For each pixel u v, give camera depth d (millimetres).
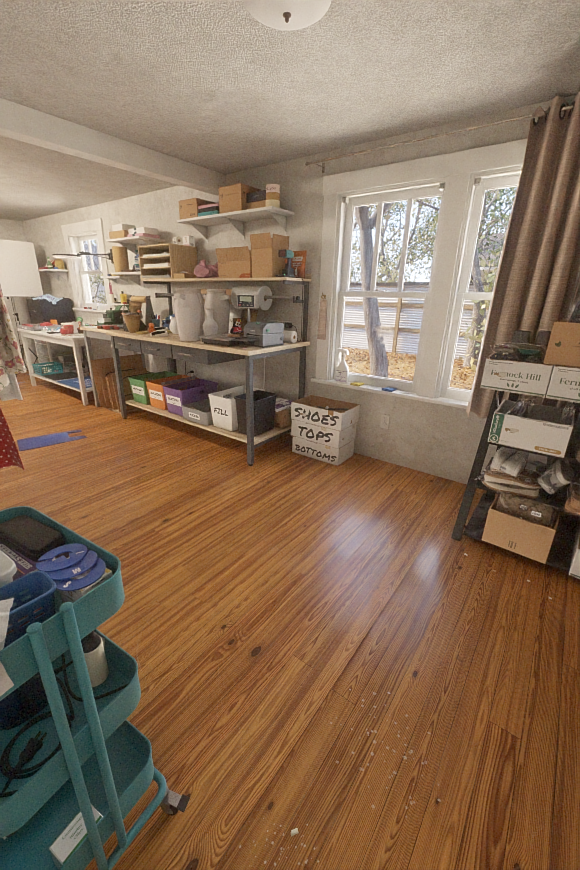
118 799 809
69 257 4634
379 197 2586
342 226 2737
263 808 969
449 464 2690
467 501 2073
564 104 1787
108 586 674
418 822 948
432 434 2707
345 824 942
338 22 1369
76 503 2330
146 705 1204
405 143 2227
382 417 2903
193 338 2966
